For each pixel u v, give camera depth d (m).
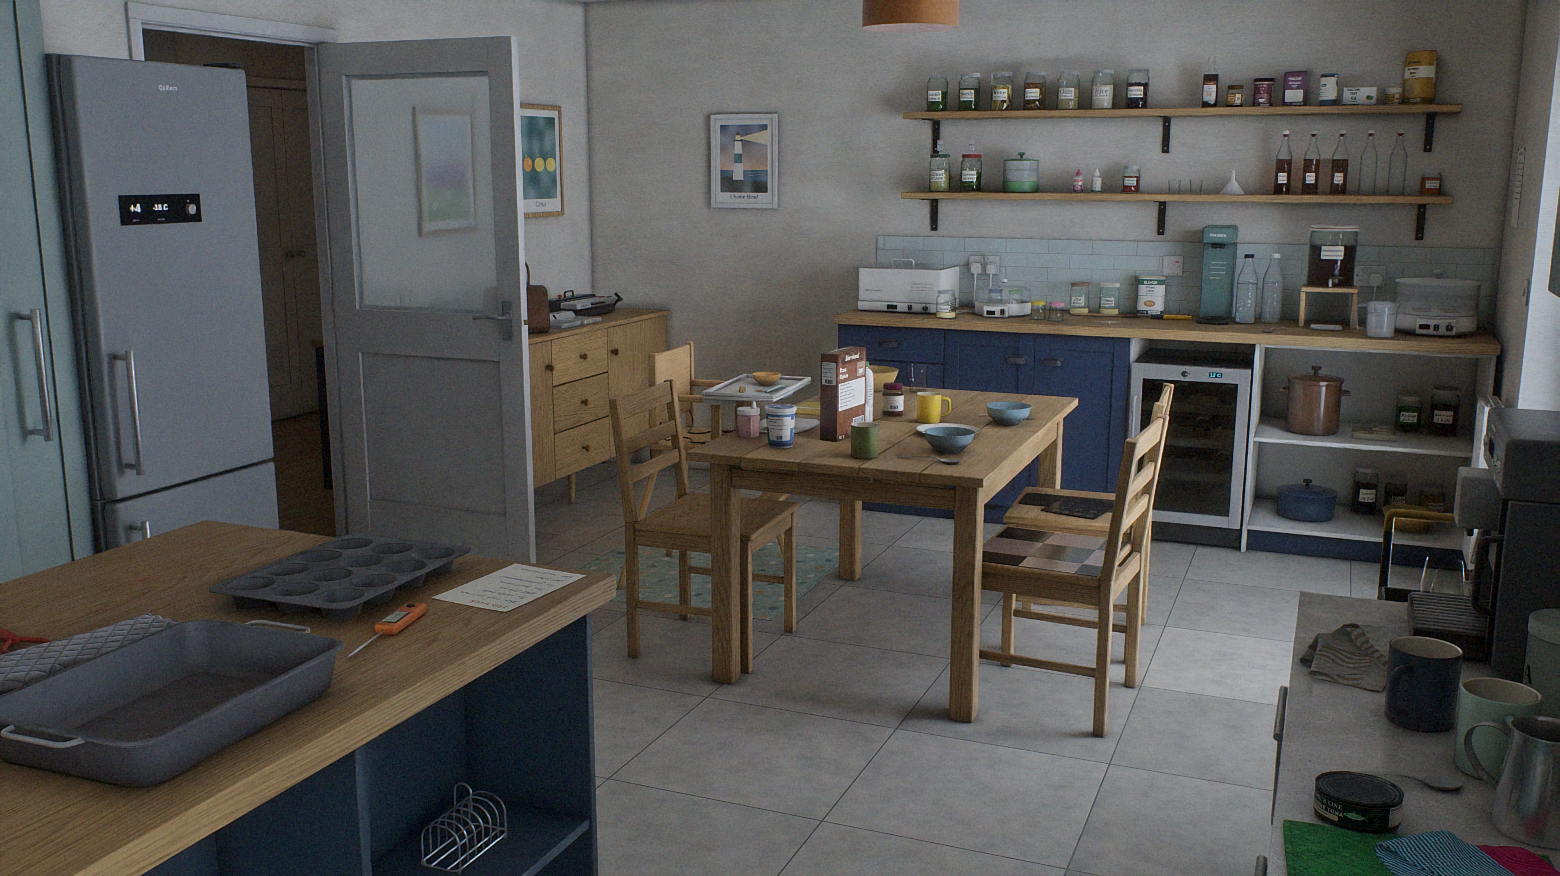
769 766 3.607
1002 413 4.338
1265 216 5.855
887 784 3.503
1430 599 2.014
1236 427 5.498
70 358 3.577
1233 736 3.799
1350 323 5.563
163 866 1.758
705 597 5.012
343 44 5.128
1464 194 5.546
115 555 2.351
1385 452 5.806
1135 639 4.112
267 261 8.278
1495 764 1.482
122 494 3.668
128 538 3.698
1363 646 1.831
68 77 3.438
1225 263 5.764
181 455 3.847
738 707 4.000
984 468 3.759
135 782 1.458
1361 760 1.544
